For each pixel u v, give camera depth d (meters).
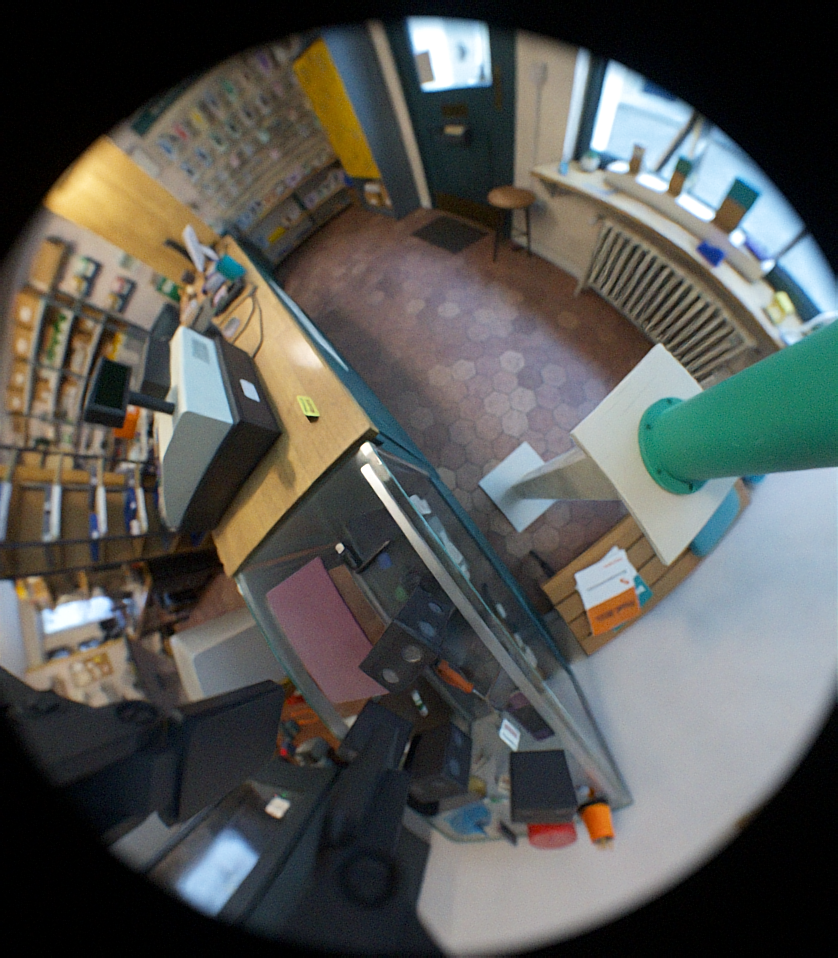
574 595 0.639
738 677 0.178
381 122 0.602
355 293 1.522
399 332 1.377
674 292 0.570
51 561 0.391
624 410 0.200
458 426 1.240
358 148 0.791
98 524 0.609
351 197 1.521
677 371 0.174
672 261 0.439
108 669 1.390
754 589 0.266
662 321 0.738
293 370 0.397
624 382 0.199
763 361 0.055
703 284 0.420
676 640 0.393
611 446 0.206
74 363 0.921
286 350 0.410
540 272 1.092
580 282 0.932
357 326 1.486
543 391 1.103
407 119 0.588
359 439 0.347
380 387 1.396
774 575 0.228
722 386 0.091
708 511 0.160
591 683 0.513
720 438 0.097
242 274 0.534
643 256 0.551
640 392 0.193
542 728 0.384
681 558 0.516
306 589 0.356
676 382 0.175
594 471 0.322
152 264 0.577
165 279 1.215
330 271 1.646
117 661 1.571
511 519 1.127
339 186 1.417
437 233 1.325
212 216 1.074
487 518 1.176
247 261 0.557
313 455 0.366
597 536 0.993
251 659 1.018
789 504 0.261
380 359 1.411
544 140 0.395
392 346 1.386
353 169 1.044
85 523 0.650
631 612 0.558
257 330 0.458
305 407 0.351
